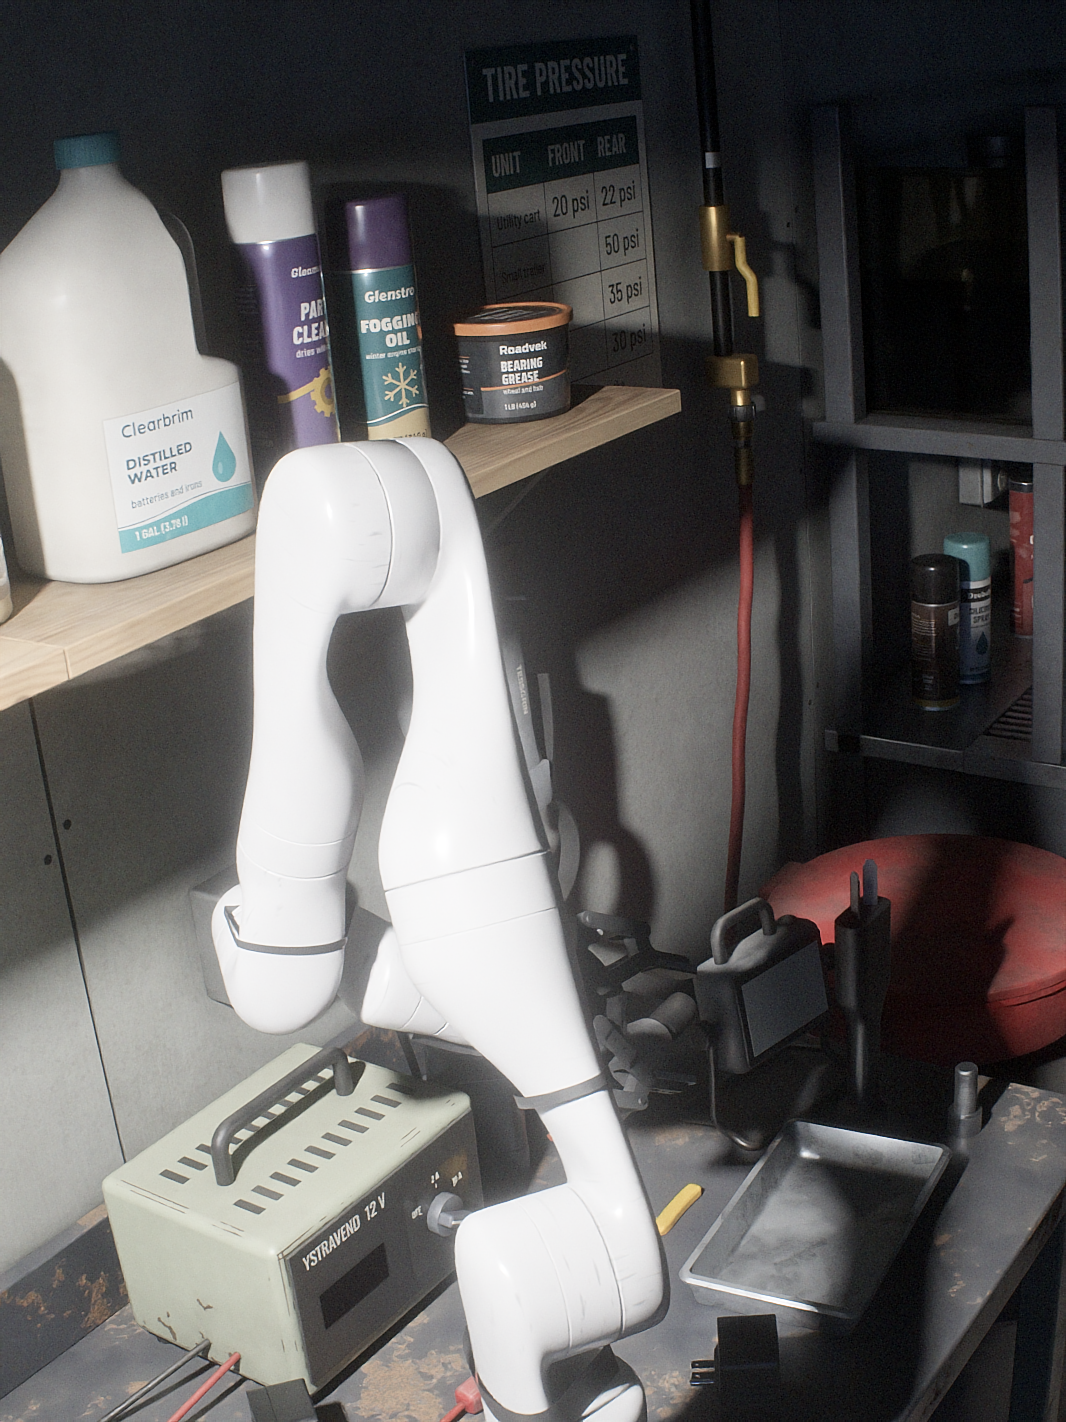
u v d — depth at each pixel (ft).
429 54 5.179
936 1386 4.274
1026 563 8.687
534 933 3.180
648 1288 3.146
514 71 5.511
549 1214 3.169
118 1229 4.445
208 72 4.477
